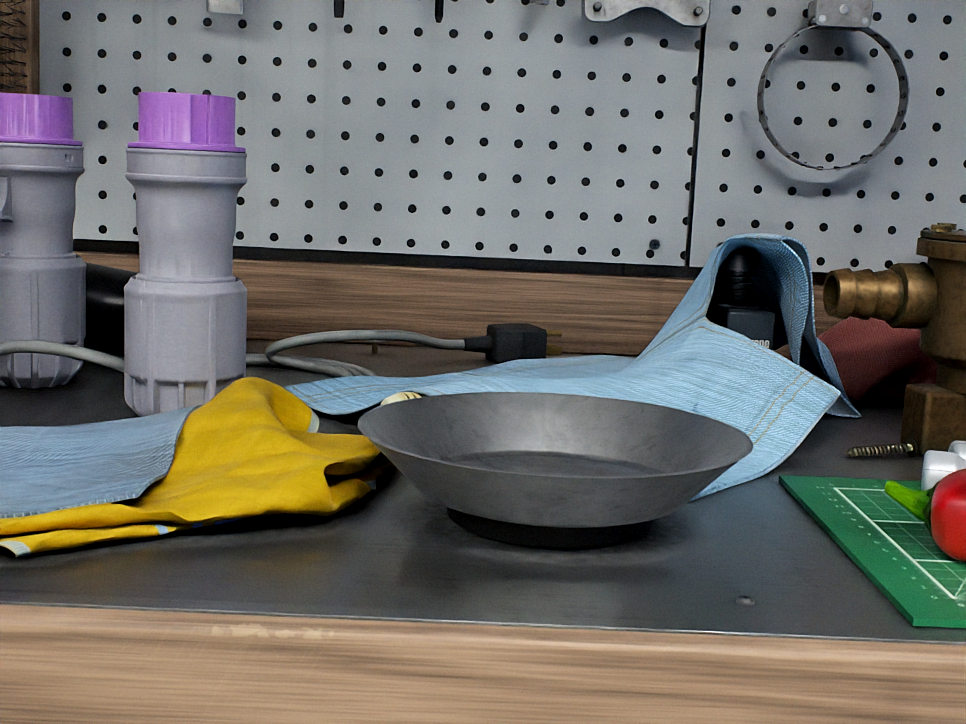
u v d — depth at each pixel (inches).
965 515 17.02
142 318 23.26
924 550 17.93
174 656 14.26
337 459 18.70
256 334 36.36
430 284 36.12
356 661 14.27
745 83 35.14
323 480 17.97
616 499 16.49
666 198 35.65
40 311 26.81
